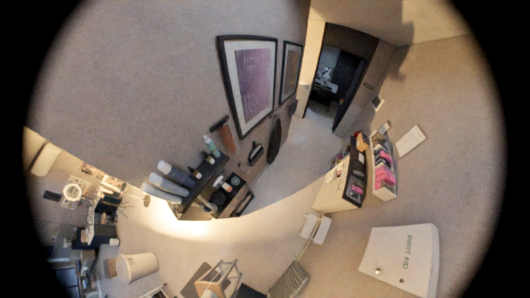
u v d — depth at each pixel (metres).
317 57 1.366
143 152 0.233
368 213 0.572
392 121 0.608
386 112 0.734
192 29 0.139
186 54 0.196
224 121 0.573
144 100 0.168
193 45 0.190
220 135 0.619
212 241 1.220
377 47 0.514
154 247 0.865
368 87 1.151
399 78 0.418
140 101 0.157
